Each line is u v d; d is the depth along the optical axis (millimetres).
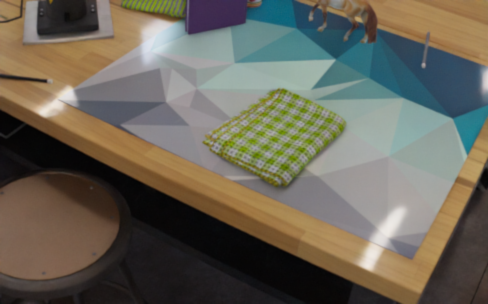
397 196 1124
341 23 1609
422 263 1006
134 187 1935
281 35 1530
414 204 1111
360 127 1273
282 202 1084
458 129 1301
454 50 1567
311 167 1163
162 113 1244
